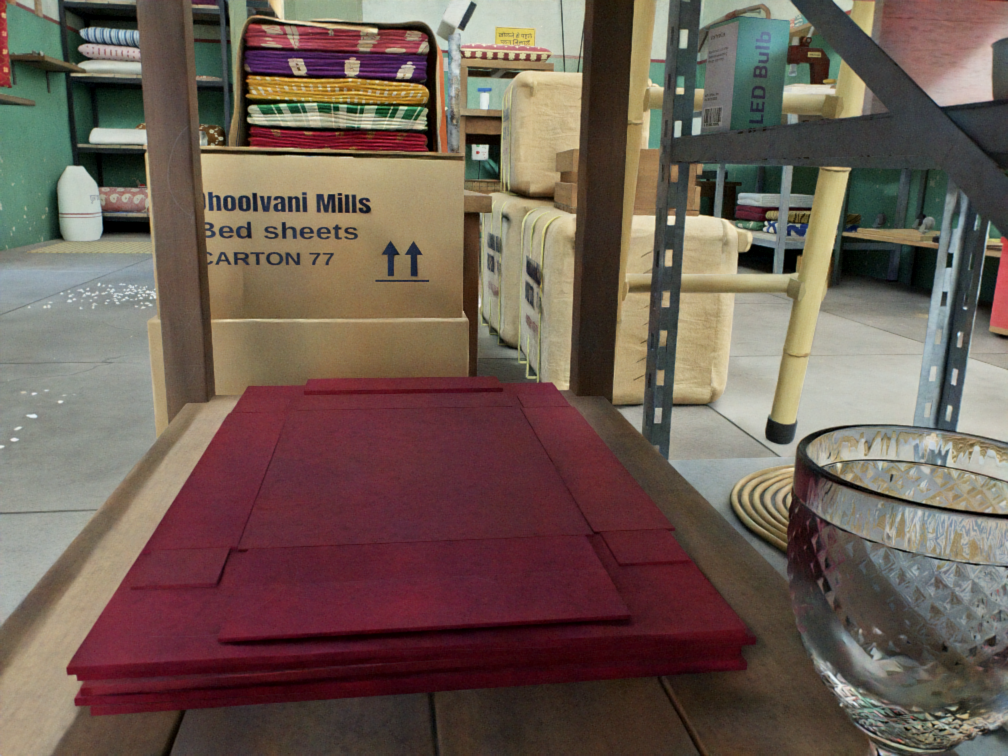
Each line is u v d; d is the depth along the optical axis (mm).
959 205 1050
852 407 1722
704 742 386
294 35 1320
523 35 6095
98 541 577
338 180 1022
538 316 1728
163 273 884
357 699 411
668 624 430
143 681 389
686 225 1605
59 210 4986
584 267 950
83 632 465
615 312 968
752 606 510
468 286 1398
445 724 394
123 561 549
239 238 1019
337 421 756
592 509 570
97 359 1991
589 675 426
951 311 1083
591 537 531
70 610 487
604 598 441
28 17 4764
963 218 1055
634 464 757
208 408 901
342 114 1355
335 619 414
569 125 2031
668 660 434
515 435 727
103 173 5897
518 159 2055
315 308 1054
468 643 409
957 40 900
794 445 1466
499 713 403
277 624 408
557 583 456
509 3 6033
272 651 398
